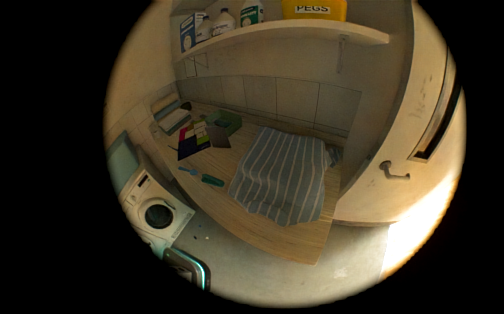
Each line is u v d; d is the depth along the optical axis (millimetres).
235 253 613
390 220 579
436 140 192
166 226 430
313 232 272
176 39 612
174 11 221
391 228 620
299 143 473
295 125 633
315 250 218
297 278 419
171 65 815
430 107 159
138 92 508
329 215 316
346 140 546
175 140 594
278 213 320
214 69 644
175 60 403
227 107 783
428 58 102
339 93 452
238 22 417
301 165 389
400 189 357
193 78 782
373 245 547
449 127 117
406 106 208
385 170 307
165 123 635
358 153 568
